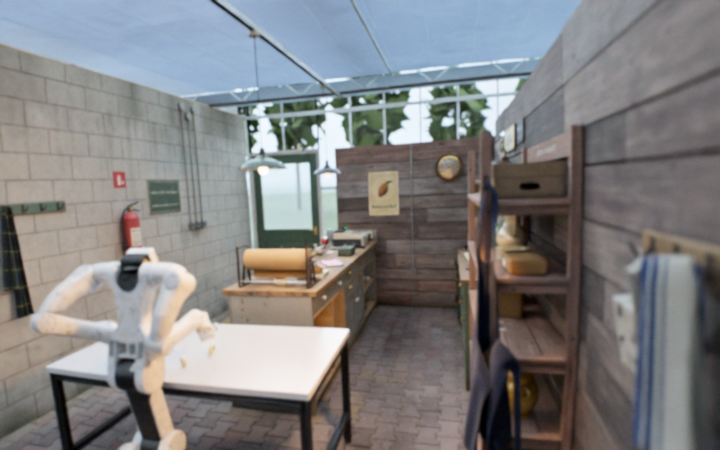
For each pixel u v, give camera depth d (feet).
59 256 10.882
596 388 5.006
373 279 17.769
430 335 14.823
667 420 2.655
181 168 15.997
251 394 6.327
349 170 18.276
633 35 3.790
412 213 17.718
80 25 9.917
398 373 11.958
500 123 14.681
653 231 3.497
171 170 15.428
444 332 15.043
